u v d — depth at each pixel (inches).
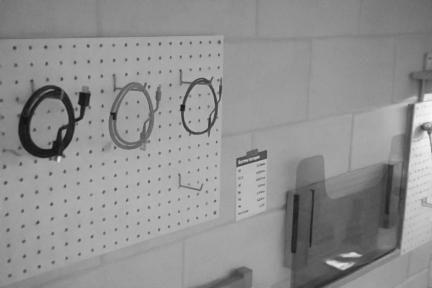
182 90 46.57
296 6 56.06
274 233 59.66
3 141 37.10
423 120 75.72
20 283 40.77
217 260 54.36
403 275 81.34
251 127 54.53
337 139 64.68
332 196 65.20
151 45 43.74
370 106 68.21
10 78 36.72
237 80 52.18
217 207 51.65
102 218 43.31
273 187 58.29
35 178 39.14
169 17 45.75
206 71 48.02
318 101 61.06
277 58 55.42
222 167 52.71
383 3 66.41
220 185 52.92
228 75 51.30
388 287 78.85
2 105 36.66
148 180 47.03
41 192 39.52
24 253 39.43
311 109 60.46
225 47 50.46
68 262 41.93
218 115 49.82
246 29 51.88
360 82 65.92
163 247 49.53
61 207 40.77
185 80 46.62
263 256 59.04
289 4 55.31
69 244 41.73
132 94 43.29
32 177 38.88
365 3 63.95
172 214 48.07
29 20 38.02
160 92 41.71
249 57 52.75
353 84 65.02
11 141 37.46
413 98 74.99
